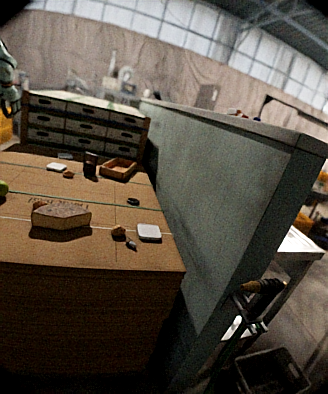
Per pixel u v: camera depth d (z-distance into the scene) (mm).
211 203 769
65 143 1546
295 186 507
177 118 1261
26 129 1423
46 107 1403
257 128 566
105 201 981
